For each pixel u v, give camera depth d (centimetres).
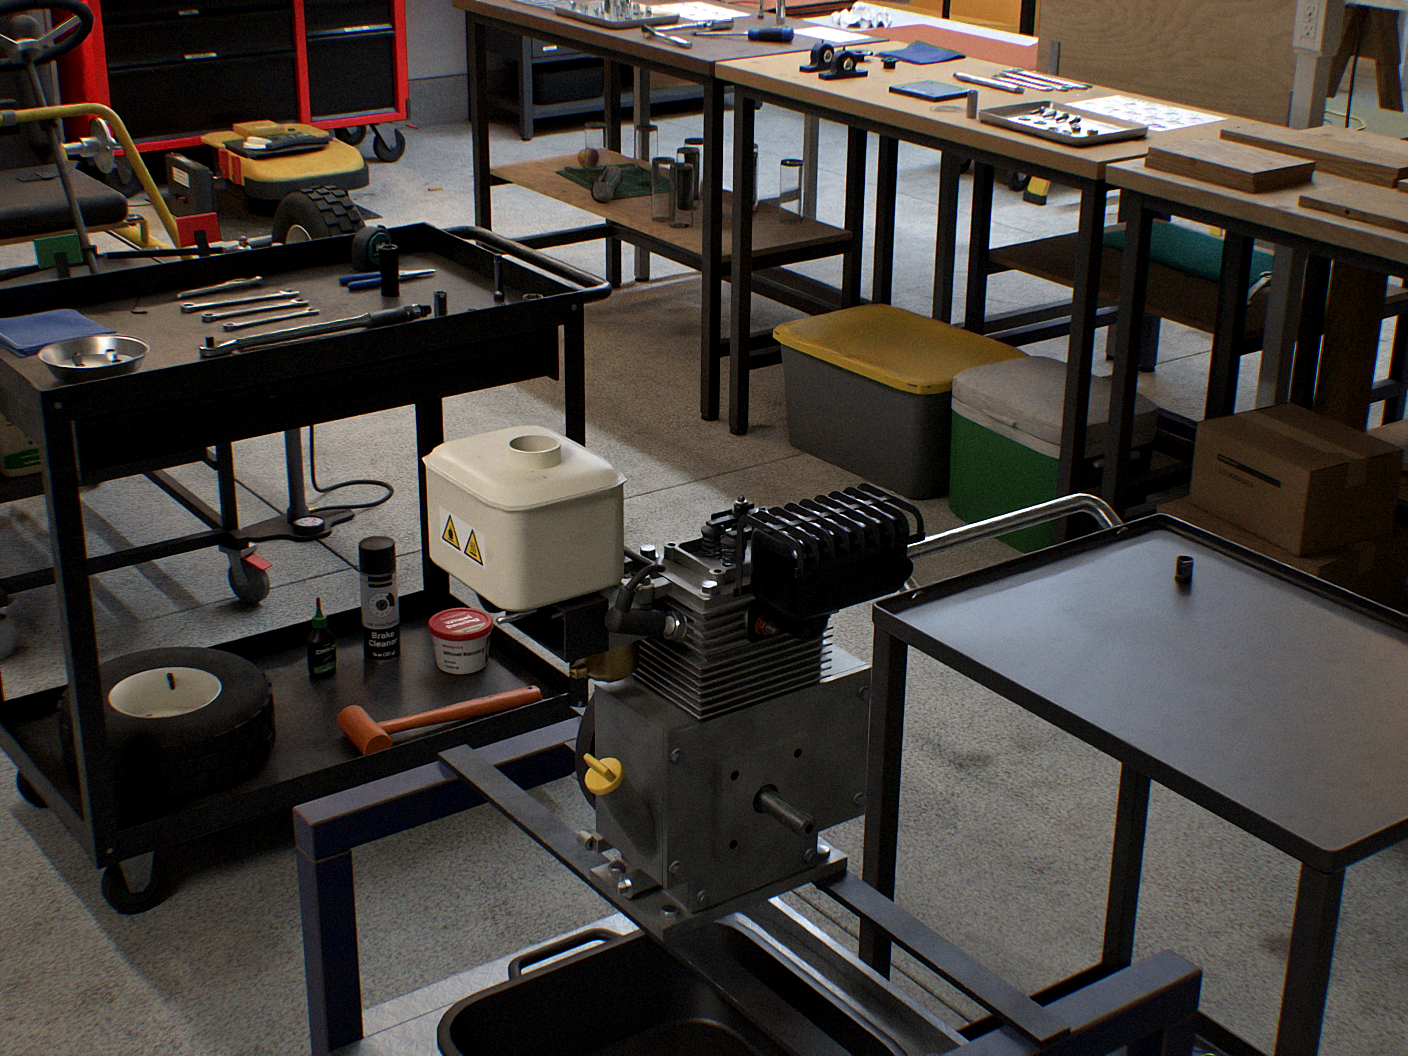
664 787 165.6
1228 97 453.7
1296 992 184.8
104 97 696.4
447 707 338.8
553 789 346.8
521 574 156.0
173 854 326.9
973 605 226.5
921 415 457.4
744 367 500.1
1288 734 199.9
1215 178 367.7
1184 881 322.5
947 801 344.4
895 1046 183.3
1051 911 314.4
